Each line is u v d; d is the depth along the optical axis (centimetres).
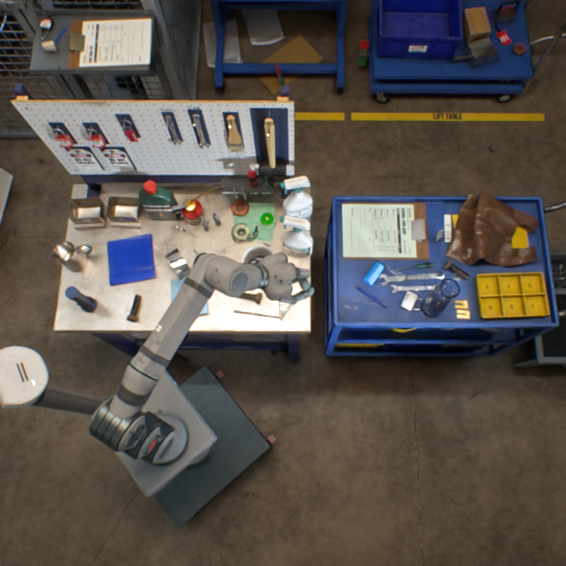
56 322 192.0
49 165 310.2
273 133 158.1
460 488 260.4
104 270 197.5
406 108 320.4
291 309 193.2
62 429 268.6
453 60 287.3
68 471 263.0
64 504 258.7
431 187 305.7
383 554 252.3
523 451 265.1
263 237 200.9
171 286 195.4
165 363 126.8
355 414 270.3
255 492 260.1
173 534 254.9
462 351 259.1
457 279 202.3
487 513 257.2
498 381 274.8
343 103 321.4
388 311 199.0
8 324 283.8
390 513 257.3
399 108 320.4
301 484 261.0
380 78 294.3
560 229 298.3
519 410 270.7
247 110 154.0
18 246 296.2
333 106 320.9
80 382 275.1
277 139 168.4
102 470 263.1
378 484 261.0
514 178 307.2
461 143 313.6
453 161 310.3
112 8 235.9
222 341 261.7
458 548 252.9
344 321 198.0
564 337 257.6
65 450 265.7
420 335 228.9
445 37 278.0
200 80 326.2
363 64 317.5
